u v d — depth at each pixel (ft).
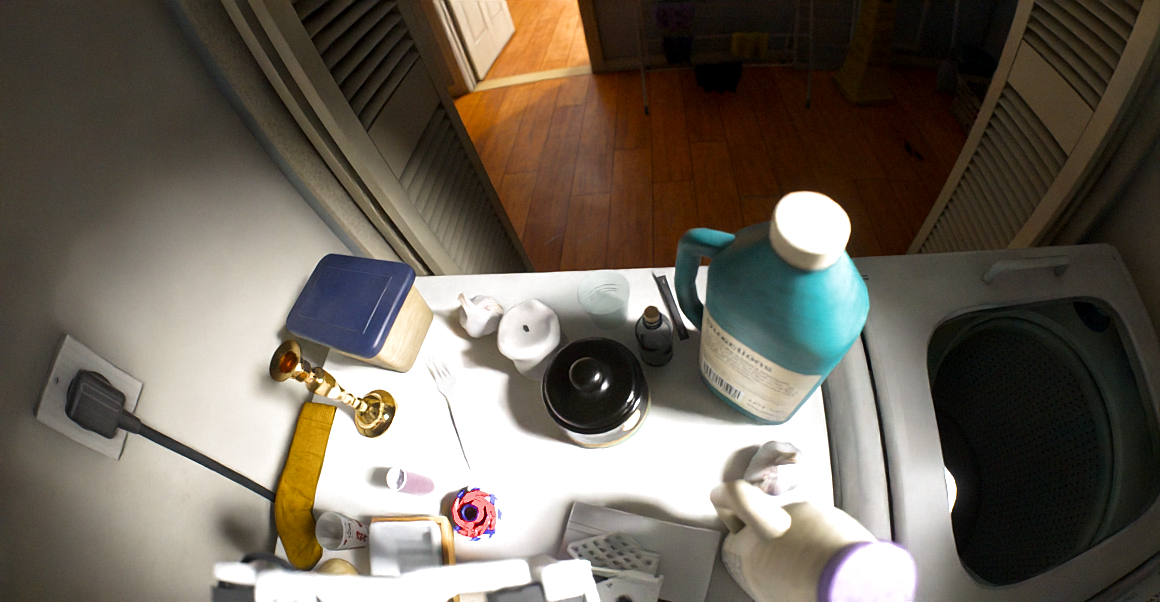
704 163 6.435
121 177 0.992
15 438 0.408
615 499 1.284
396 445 1.513
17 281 0.521
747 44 6.345
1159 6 0.559
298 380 1.193
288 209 2.000
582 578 0.552
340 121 1.875
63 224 0.728
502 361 1.675
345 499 1.387
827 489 1.155
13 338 0.483
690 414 1.418
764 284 0.846
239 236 1.661
